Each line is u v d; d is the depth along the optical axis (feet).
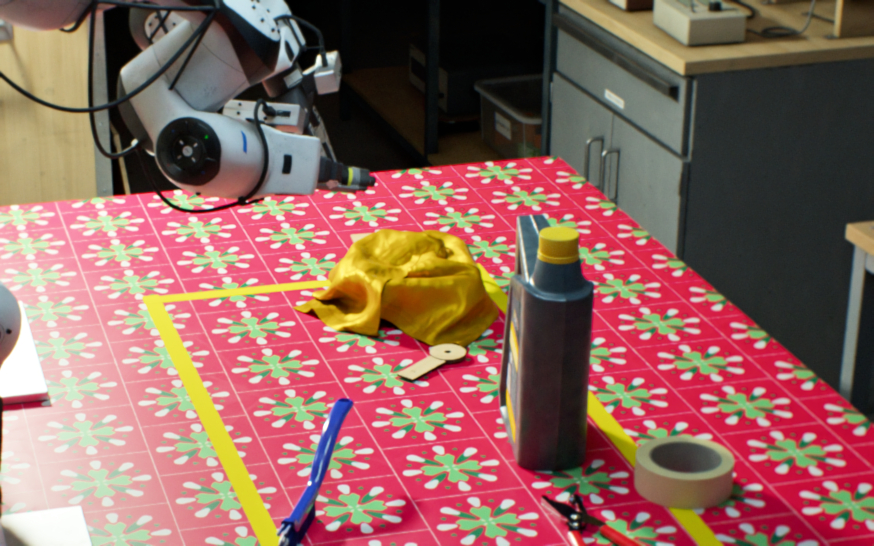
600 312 8.900
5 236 9.983
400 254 9.057
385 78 19.445
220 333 8.766
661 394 8.080
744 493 7.270
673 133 12.270
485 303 8.776
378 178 10.710
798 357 12.966
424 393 8.136
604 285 9.201
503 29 23.068
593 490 7.317
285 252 9.689
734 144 12.221
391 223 10.044
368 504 7.251
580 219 10.042
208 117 6.497
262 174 6.780
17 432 7.874
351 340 8.663
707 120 12.108
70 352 8.604
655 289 9.142
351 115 19.990
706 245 12.456
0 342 5.919
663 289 9.140
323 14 23.914
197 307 9.053
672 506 7.173
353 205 10.311
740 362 8.360
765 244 12.562
